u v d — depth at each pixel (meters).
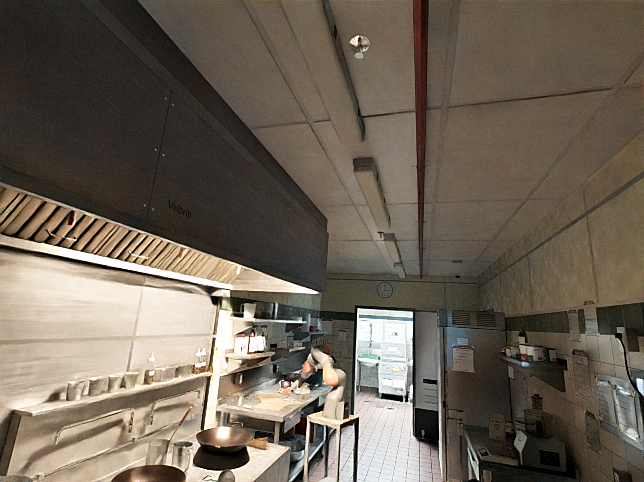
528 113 1.468
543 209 2.575
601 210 1.889
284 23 1.104
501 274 4.236
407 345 8.903
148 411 2.358
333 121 1.470
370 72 1.293
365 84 1.360
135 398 2.251
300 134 1.763
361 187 2.167
